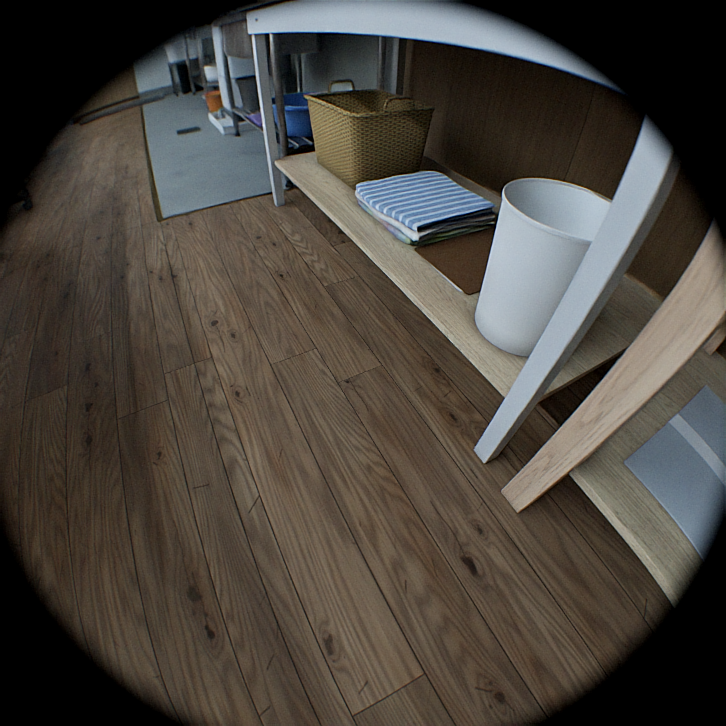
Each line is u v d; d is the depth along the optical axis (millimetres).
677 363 309
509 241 536
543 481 565
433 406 833
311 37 1558
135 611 541
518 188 587
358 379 883
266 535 640
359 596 577
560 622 542
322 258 1235
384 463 738
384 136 1023
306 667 505
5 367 893
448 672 501
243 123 2294
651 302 802
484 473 725
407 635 538
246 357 926
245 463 732
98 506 658
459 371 905
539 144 996
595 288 377
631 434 570
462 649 523
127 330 991
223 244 1297
